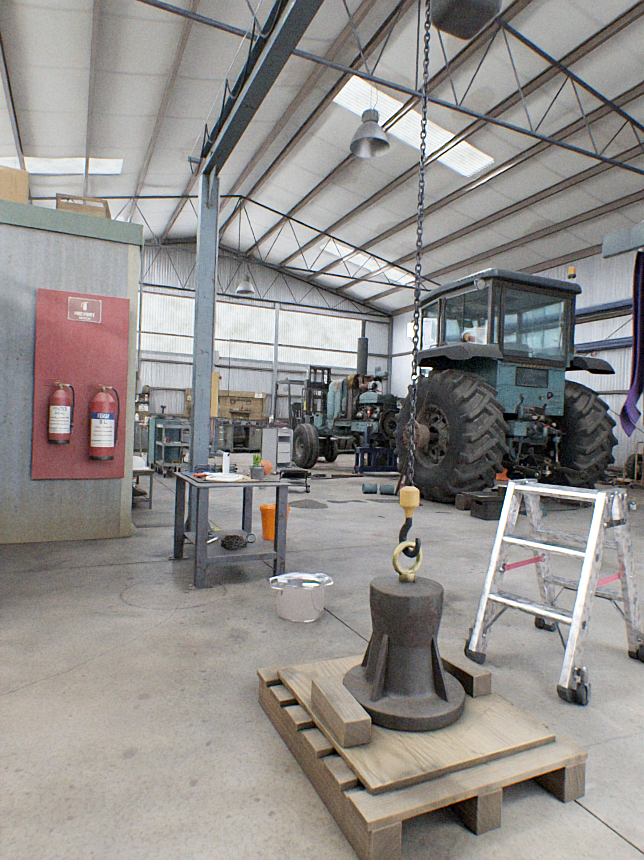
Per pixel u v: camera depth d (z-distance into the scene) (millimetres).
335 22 7449
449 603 3086
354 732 1441
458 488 6839
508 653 2424
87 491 4338
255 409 17385
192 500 4430
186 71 8014
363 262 15950
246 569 3641
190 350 16596
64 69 7507
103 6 6460
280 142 10870
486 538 4961
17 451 4124
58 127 8970
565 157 9312
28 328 4135
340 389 12033
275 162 11632
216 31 7225
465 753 1428
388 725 1527
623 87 7632
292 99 9338
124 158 10495
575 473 7162
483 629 2309
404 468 7621
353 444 18552
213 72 8135
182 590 3148
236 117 3576
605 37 6767
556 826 1372
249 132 10256
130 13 6631
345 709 1494
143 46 7285
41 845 1253
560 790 1467
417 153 10179
